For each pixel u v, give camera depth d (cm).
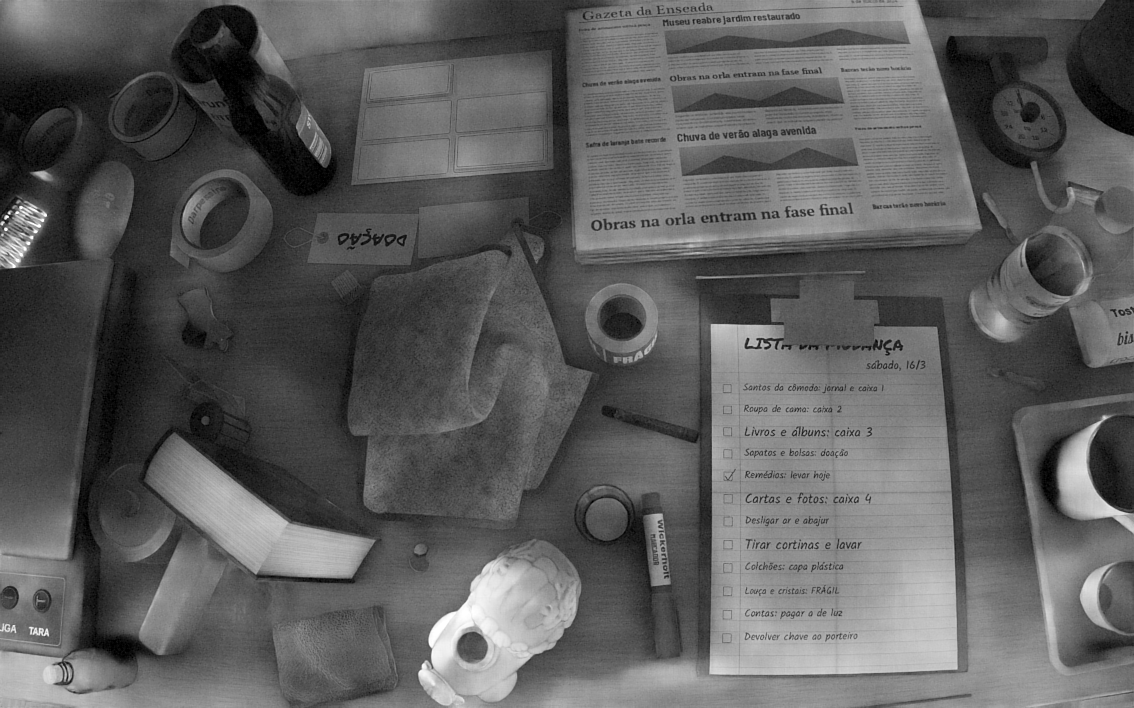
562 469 64.5
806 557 59.8
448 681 52.7
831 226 65.4
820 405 63.8
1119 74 65.7
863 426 62.9
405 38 85.4
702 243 65.9
